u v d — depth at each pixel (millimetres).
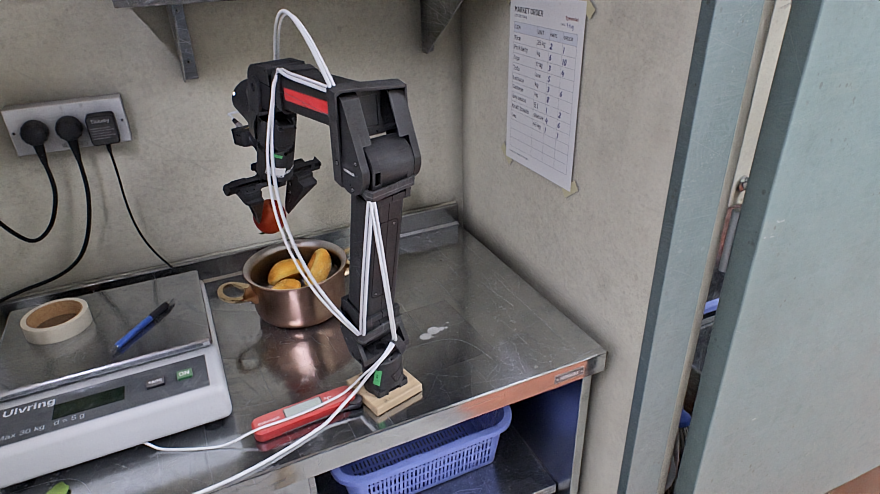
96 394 812
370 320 814
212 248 1204
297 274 1116
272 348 1009
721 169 788
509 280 1175
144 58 1012
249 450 812
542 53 982
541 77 999
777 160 773
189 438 836
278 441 824
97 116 964
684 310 889
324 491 1203
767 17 736
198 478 774
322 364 967
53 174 1031
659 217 824
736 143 811
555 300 1125
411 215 1347
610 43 835
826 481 1305
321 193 1251
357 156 656
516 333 1022
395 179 696
